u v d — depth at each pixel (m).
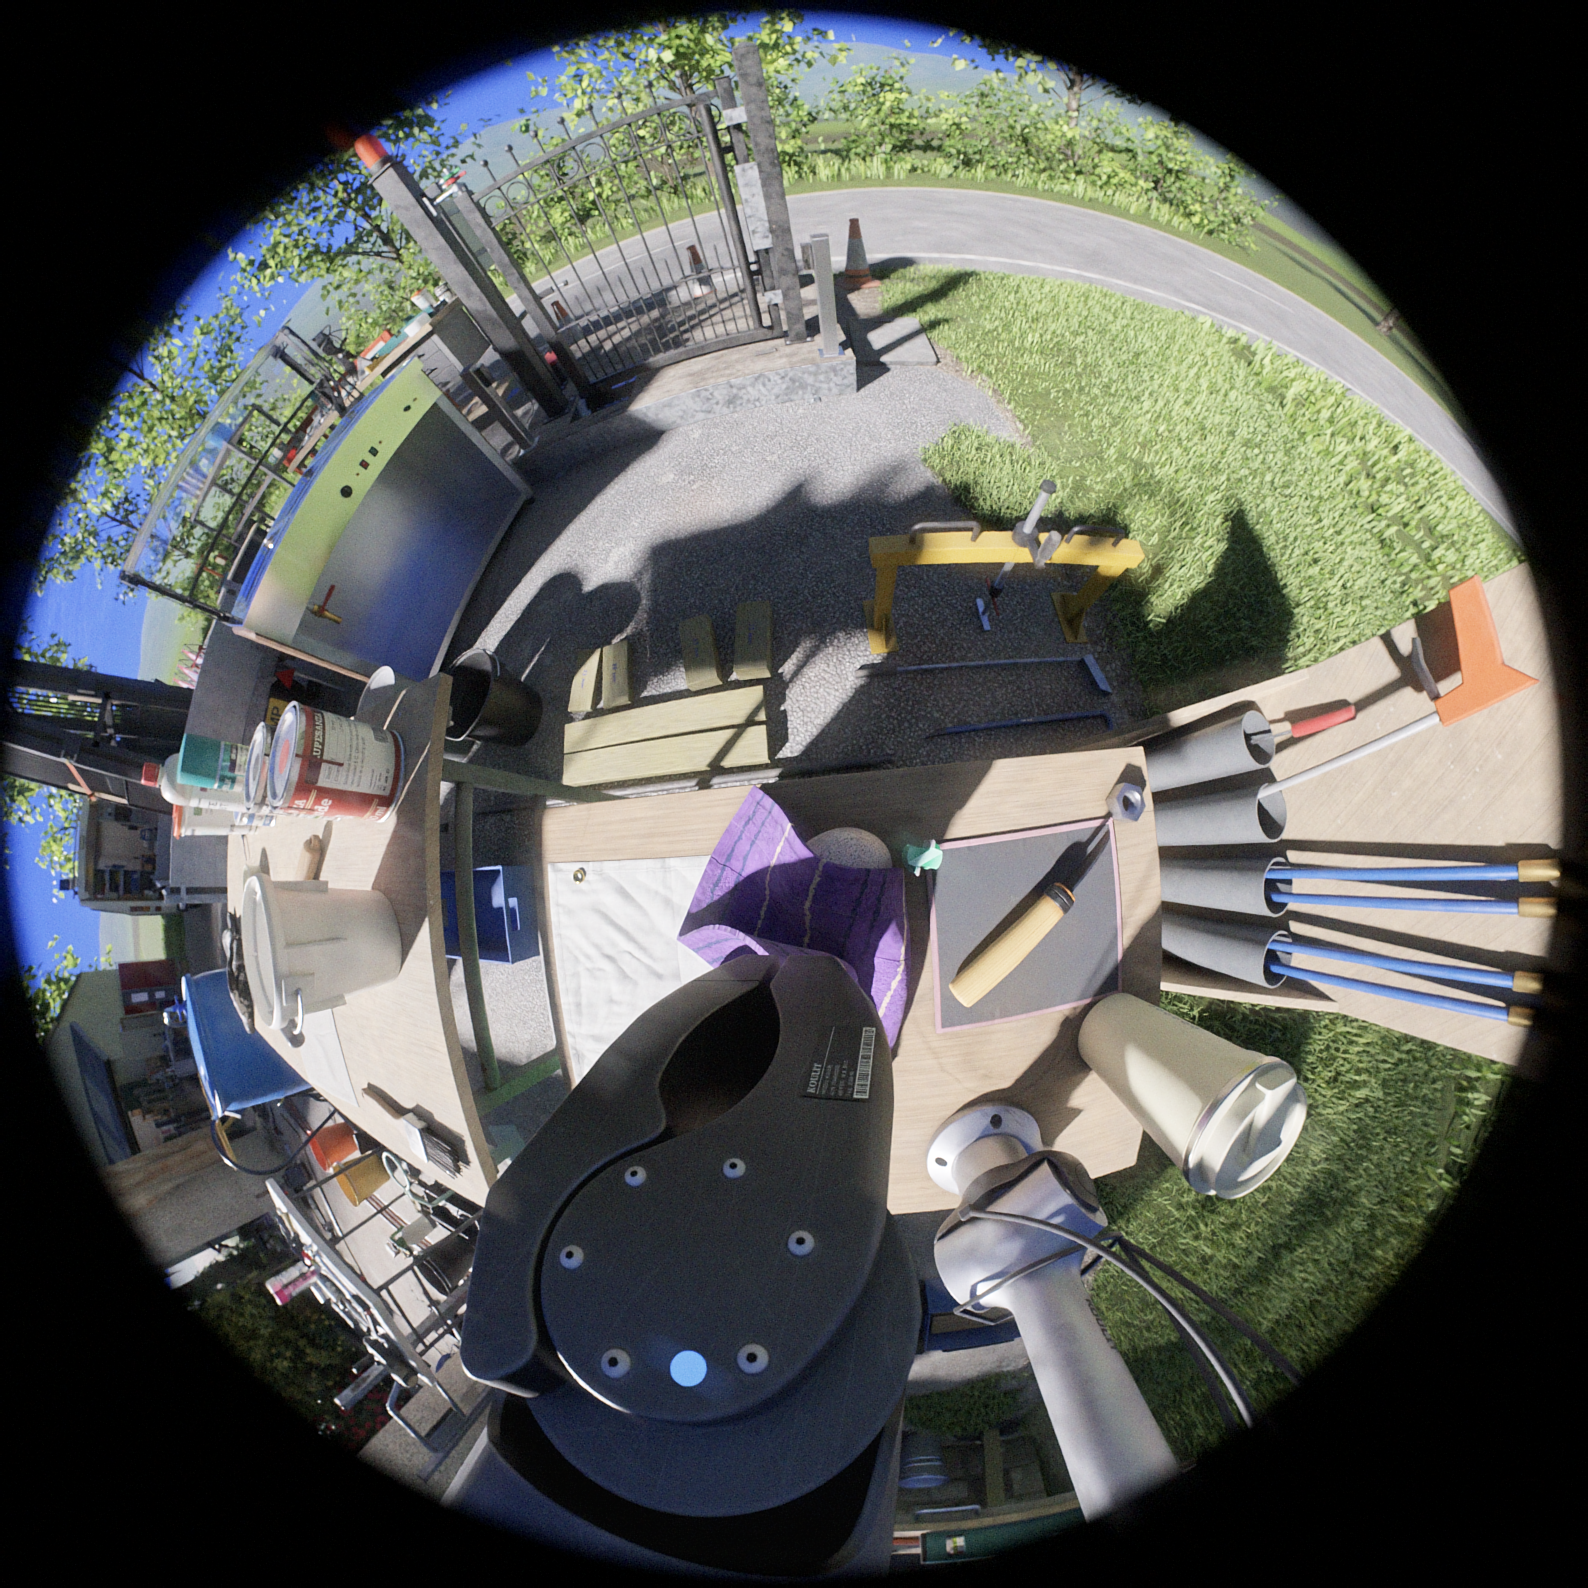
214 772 0.208
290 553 0.571
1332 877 0.281
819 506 1.161
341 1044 0.302
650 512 1.282
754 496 1.210
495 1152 0.974
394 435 0.710
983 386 1.138
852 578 1.106
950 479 1.098
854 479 1.157
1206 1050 0.135
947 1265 0.149
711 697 1.077
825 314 0.894
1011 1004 0.269
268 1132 1.559
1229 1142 0.086
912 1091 0.274
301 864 0.310
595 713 1.192
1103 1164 0.226
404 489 1.133
